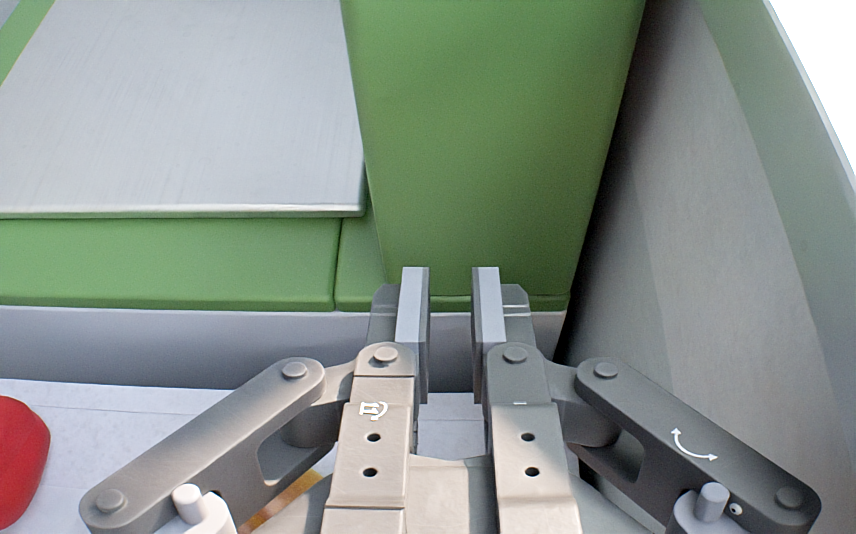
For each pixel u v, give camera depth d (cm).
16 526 34.1
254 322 43.5
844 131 12.3
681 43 24.4
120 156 45.4
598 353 39.8
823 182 12.7
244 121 47.6
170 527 11.8
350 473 11.9
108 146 46.0
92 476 36.4
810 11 14.7
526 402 14.4
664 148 26.9
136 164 45.0
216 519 12.1
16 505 32.1
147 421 38.8
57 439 37.6
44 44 53.1
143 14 55.4
